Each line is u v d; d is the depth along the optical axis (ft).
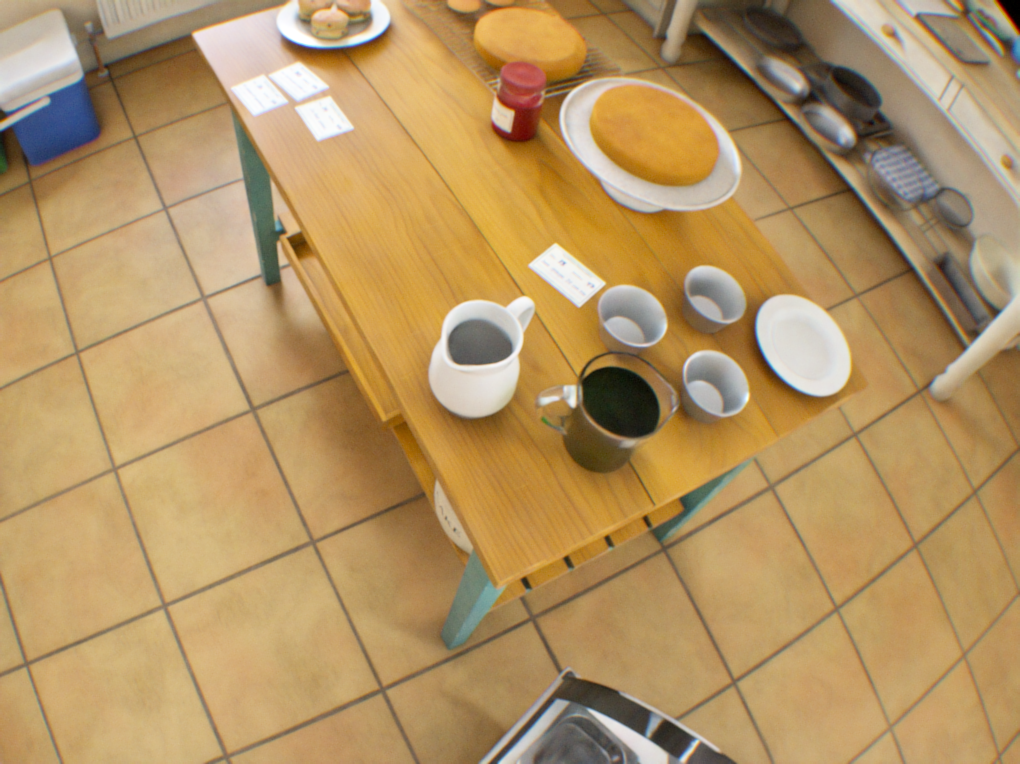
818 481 5.635
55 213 6.679
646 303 3.122
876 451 5.732
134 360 6.057
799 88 6.591
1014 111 3.680
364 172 3.562
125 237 6.532
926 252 5.797
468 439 3.041
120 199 6.710
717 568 5.388
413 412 3.085
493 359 3.074
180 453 5.755
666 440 3.037
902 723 4.859
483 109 3.741
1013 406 5.925
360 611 5.315
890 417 5.856
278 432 5.810
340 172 3.563
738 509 5.557
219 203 6.653
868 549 5.410
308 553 5.468
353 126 3.687
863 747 4.817
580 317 3.251
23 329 6.197
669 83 7.387
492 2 4.036
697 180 3.127
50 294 6.325
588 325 3.237
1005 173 3.987
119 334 6.158
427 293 3.294
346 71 3.862
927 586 5.271
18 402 5.936
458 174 3.557
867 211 6.797
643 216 3.476
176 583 5.391
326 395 5.920
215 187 6.728
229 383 5.967
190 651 5.212
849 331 6.185
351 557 5.456
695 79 7.446
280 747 4.972
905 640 5.113
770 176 6.889
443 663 5.183
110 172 6.851
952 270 5.553
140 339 6.129
